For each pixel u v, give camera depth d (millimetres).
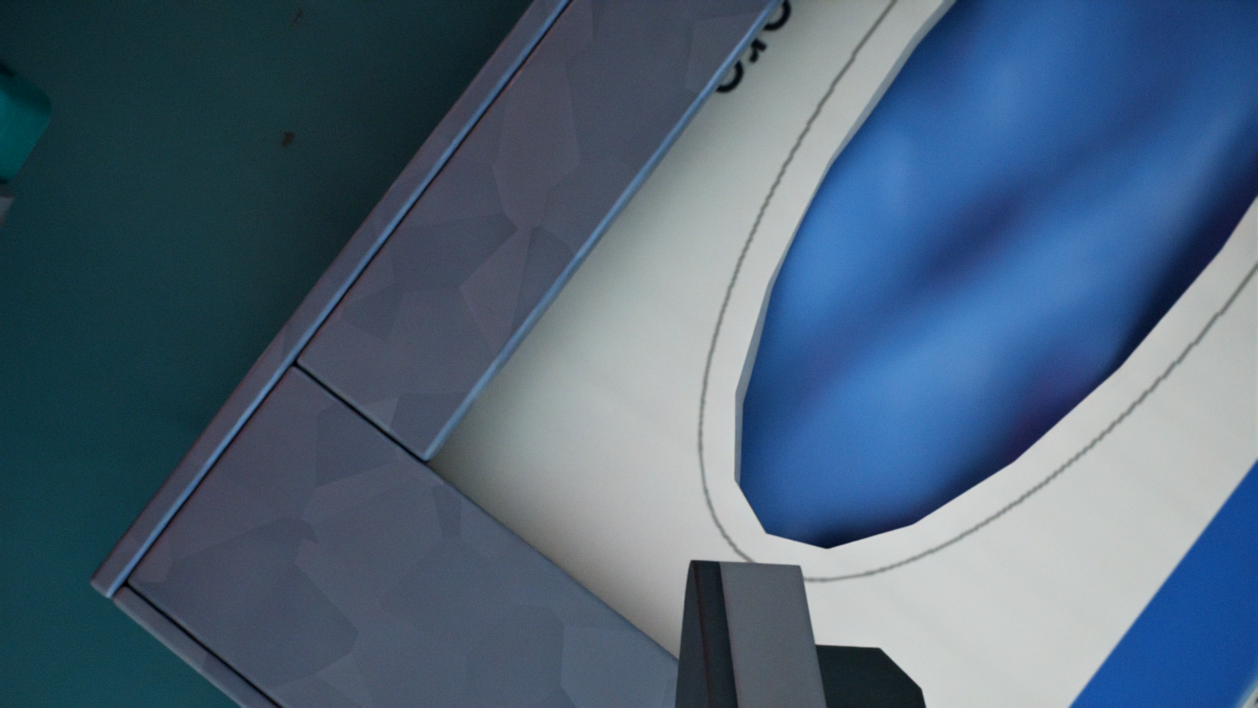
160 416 492
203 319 493
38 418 496
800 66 405
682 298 403
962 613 391
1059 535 390
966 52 404
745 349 401
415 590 393
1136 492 390
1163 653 386
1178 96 400
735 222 403
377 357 398
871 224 407
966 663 390
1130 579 388
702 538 398
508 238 398
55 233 500
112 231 498
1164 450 390
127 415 493
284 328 401
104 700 487
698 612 187
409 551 394
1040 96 405
